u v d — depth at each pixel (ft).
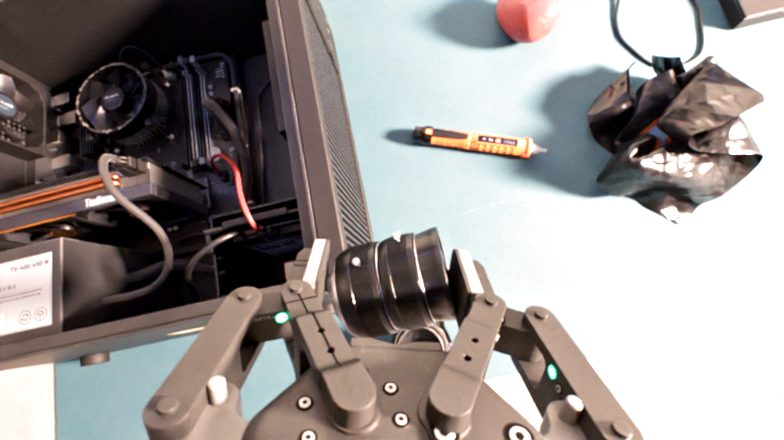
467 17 1.707
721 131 1.213
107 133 1.503
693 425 3.640
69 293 1.093
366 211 1.534
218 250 1.154
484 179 1.544
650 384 3.757
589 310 1.393
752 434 3.566
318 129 1.005
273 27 1.104
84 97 1.570
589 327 1.382
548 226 1.474
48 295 1.071
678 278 1.377
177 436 0.332
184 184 1.423
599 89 1.560
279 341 1.515
